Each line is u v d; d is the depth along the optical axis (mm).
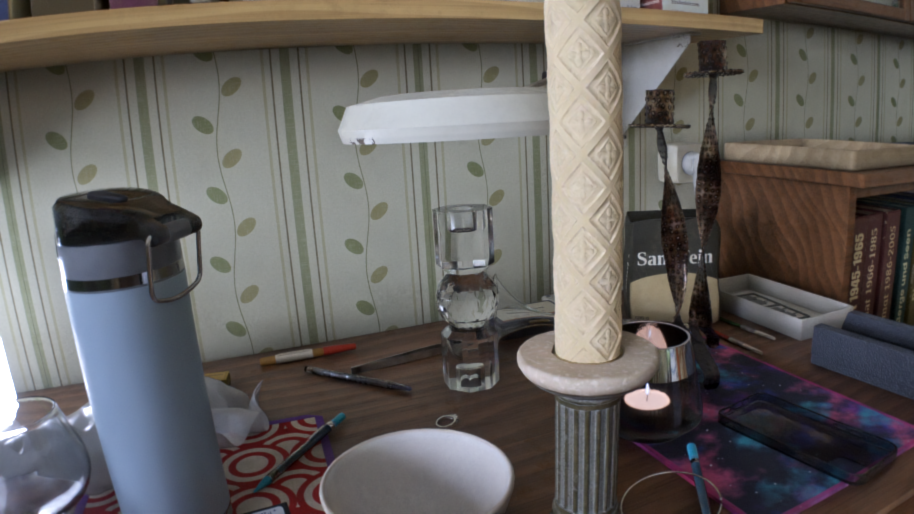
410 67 792
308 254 788
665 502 435
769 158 897
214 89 702
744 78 1025
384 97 430
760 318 776
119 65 653
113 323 339
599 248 294
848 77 1141
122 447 358
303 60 737
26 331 663
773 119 1072
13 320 655
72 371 694
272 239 766
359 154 789
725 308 840
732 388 601
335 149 775
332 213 790
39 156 635
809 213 842
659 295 780
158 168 694
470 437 439
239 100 716
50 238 657
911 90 1245
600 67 273
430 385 665
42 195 645
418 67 796
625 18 677
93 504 445
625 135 941
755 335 745
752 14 963
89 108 649
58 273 668
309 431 566
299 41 680
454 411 602
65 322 681
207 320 752
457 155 842
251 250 758
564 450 328
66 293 341
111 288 334
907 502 402
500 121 386
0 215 628
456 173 847
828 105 1129
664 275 772
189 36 562
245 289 764
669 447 503
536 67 863
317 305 806
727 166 971
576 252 296
